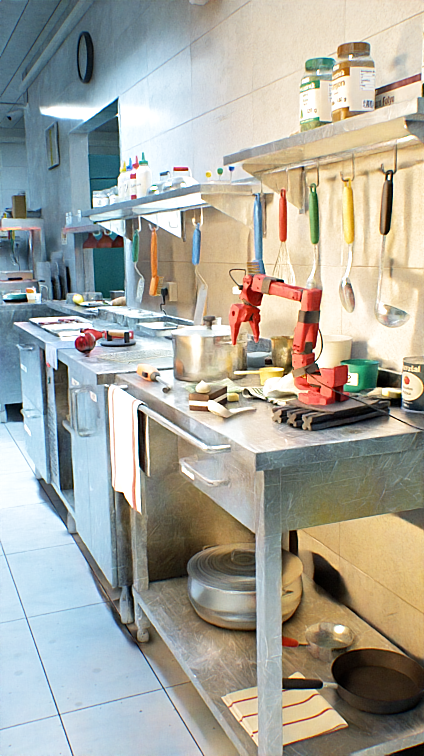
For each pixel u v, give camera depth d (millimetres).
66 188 5674
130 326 3637
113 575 2493
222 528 2619
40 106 6361
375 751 1652
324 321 2324
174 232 3380
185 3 3168
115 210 3470
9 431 5355
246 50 2672
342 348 2051
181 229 3391
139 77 3821
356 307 2152
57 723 2041
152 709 2093
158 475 2498
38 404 3663
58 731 2007
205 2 2937
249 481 1517
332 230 2239
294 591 2181
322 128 1782
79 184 5492
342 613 2239
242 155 2201
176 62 3321
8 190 10236
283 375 2215
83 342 2752
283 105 2454
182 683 2215
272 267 2621
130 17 3876
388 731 1697
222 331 2160
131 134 4030
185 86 3244
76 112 5164
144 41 3702
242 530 2651
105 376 2379
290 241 2485
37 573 2986
